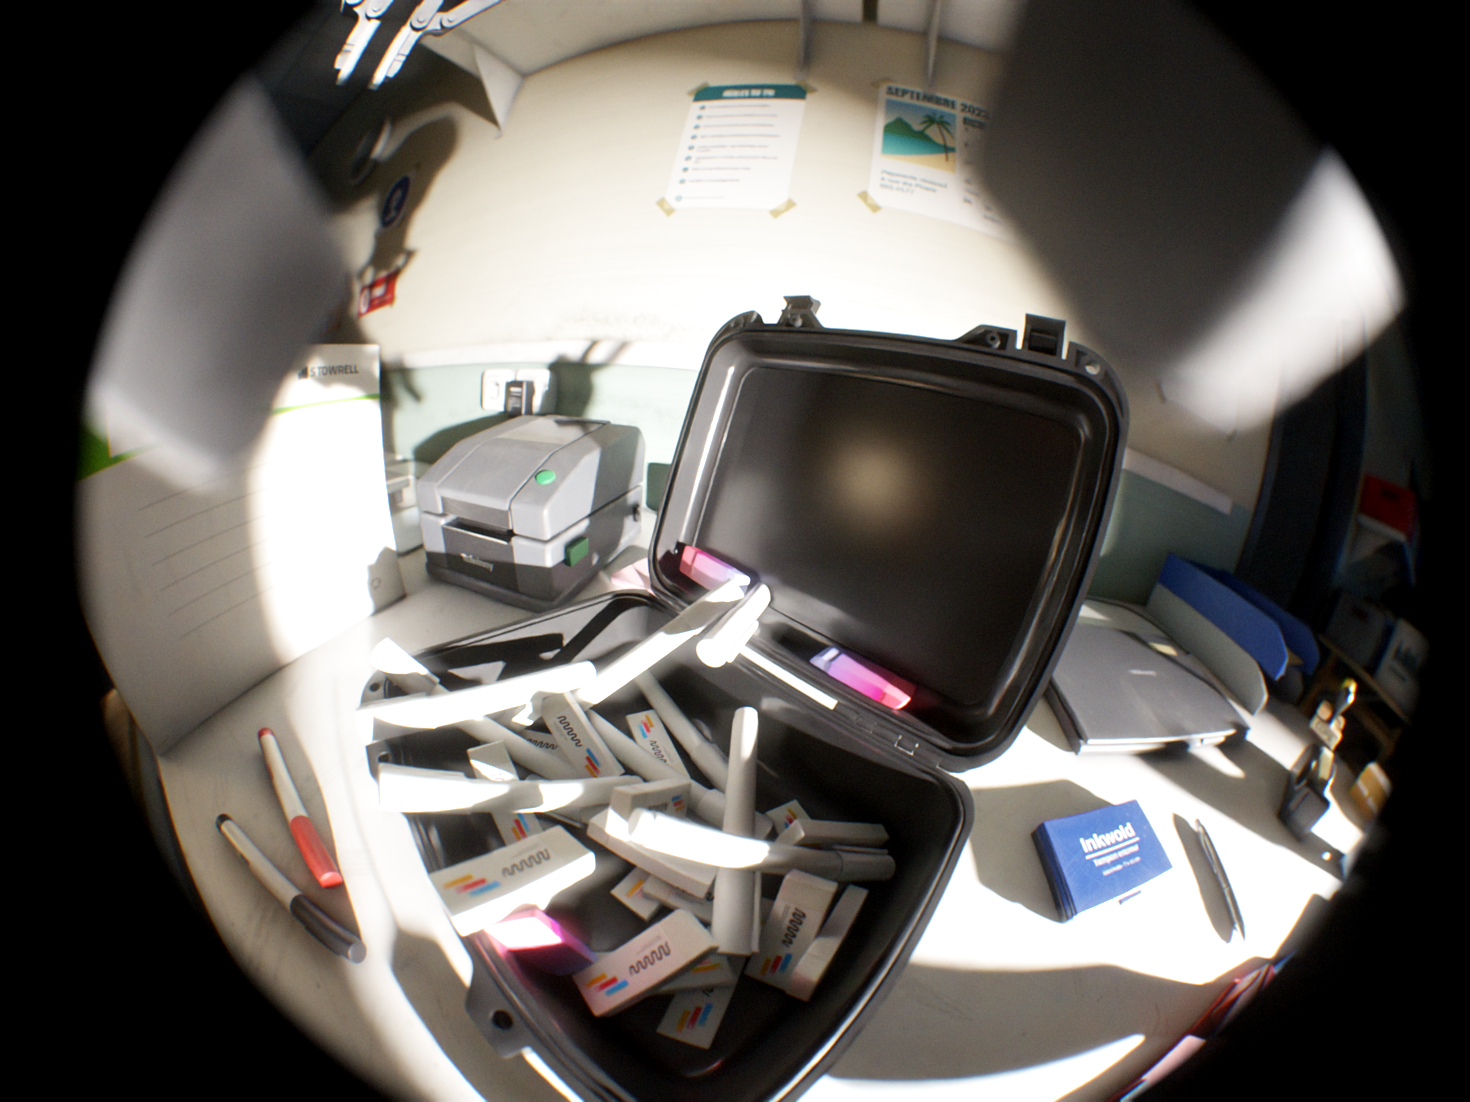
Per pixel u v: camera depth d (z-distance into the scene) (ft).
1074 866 0.379
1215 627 1.026
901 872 0.430
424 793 0.271
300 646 0.529
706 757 0.660
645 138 1.512
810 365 0.804
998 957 0.276
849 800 0.581
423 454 2.476
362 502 0.754
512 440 1.220
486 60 0.921
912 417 0.680
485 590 1.062
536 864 0.274
